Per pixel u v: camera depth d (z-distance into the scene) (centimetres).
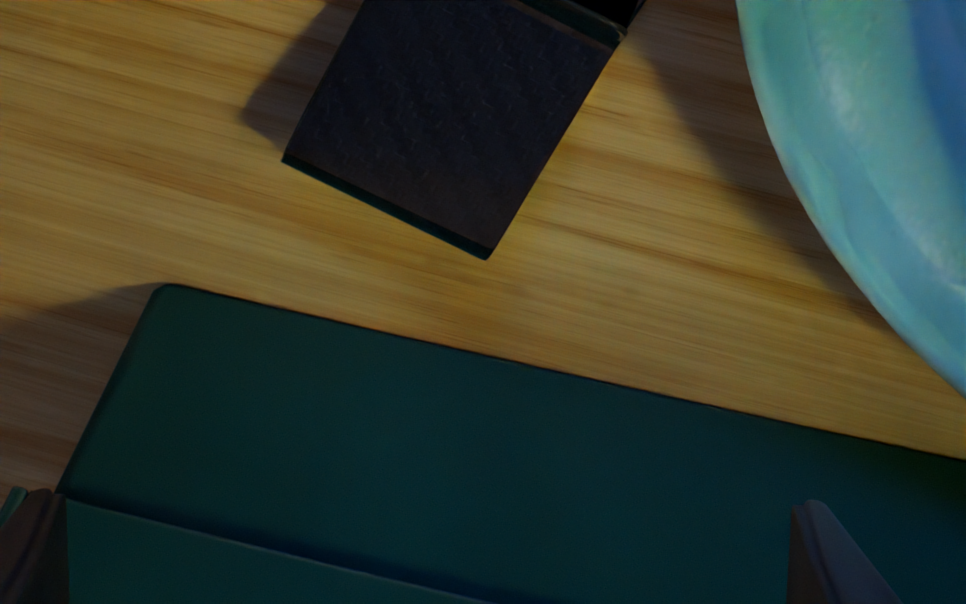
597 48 39.9
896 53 37.4
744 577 43.6
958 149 38.7
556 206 43.2
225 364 45.8
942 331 39.2
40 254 47.4
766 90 35.8
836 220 37.6
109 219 46.1
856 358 44.4
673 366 45.6
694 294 44.1
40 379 50.3
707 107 40.8
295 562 42.6
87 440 44.5
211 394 45.3
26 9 42.6
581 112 41.5
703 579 43.5
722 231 42.8
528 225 43.7
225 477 44.2
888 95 37.6
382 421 45.2
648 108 41.1
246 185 44.6
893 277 38.5
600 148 42.0
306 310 46.8
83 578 42.1
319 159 41.5
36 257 47.5
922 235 38.8
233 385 45.5
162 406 45.1
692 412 45.9
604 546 43.8
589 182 42.6
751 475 45.1
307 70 42.2
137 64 43.0
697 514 44.4
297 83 42.4
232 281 46.6
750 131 41.0
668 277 43.9
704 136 41.3
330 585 42.4
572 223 43.5
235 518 43.6
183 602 41.9
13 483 53.3
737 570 43.7
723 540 44.1
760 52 35.3
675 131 41.3
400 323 46.4
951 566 44.1
